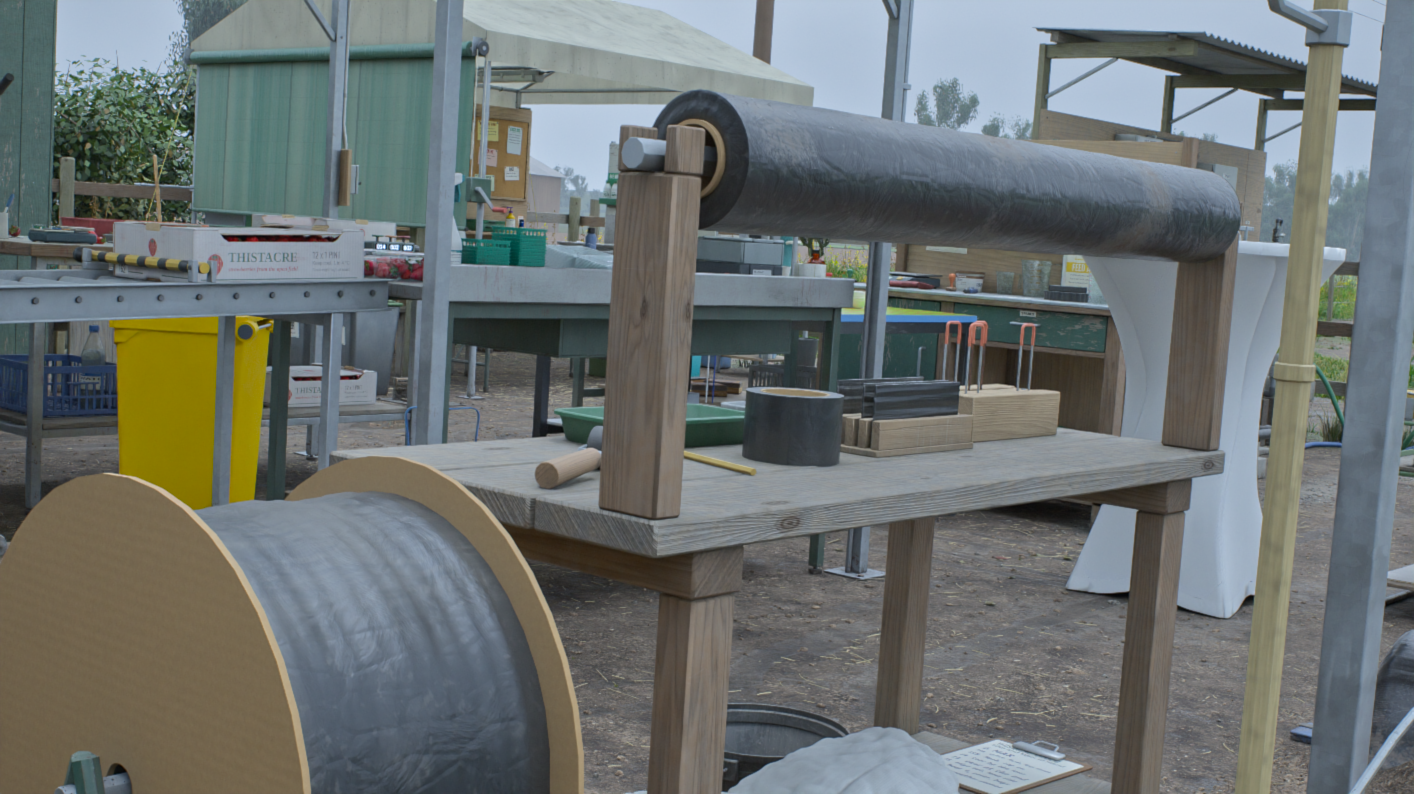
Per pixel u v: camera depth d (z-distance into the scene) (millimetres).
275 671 1207
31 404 5370
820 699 3854
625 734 3491
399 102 10046
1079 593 5253
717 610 1548
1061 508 7000
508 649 1403
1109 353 6366
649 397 1456
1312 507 7513
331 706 1263
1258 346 5074
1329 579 2286
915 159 1650
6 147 7191
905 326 6224
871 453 1989
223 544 1255
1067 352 6481
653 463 1455
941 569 5502
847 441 2017
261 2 10907
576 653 4111
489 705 1373
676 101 1508
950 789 2096
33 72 7243
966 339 6548
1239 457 5124
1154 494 2227
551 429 6902
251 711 1229
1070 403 7050
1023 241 1861
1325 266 4981
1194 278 2284
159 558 1303
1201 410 2283
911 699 2533
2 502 5596
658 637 1551
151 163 18386
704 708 1550
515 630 1420
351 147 10350
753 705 2810
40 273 3859
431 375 3921
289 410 6194
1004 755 2450
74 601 1389
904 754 2113
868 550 5326
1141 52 8083
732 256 5026
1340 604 2277
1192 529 5097
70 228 5485
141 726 1327
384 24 10099
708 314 4772
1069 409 7054
